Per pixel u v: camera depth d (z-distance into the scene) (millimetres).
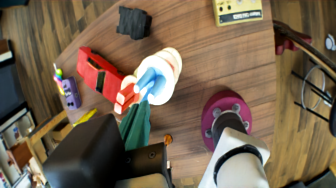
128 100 323
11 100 1699
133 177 57
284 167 1259
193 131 451
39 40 1407
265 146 233
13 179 1393
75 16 1179
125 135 116
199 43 358
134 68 420
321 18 664
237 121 312
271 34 301
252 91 366
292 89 975
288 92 995
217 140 307
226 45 343
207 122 378
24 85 1937
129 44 398
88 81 389
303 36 473
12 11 1369
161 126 470
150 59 235
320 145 1041
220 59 359
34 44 1461
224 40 341
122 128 124
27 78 1808
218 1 273
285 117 1075
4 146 1236
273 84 343
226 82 376
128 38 392
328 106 878
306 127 1038
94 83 387
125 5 360
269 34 303
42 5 1202
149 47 389
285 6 776
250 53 334
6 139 1418
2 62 1407
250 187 178
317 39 745
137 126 121
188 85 403
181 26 352
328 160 1060
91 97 500
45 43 1394
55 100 1702
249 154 215
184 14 340
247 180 186
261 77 346
